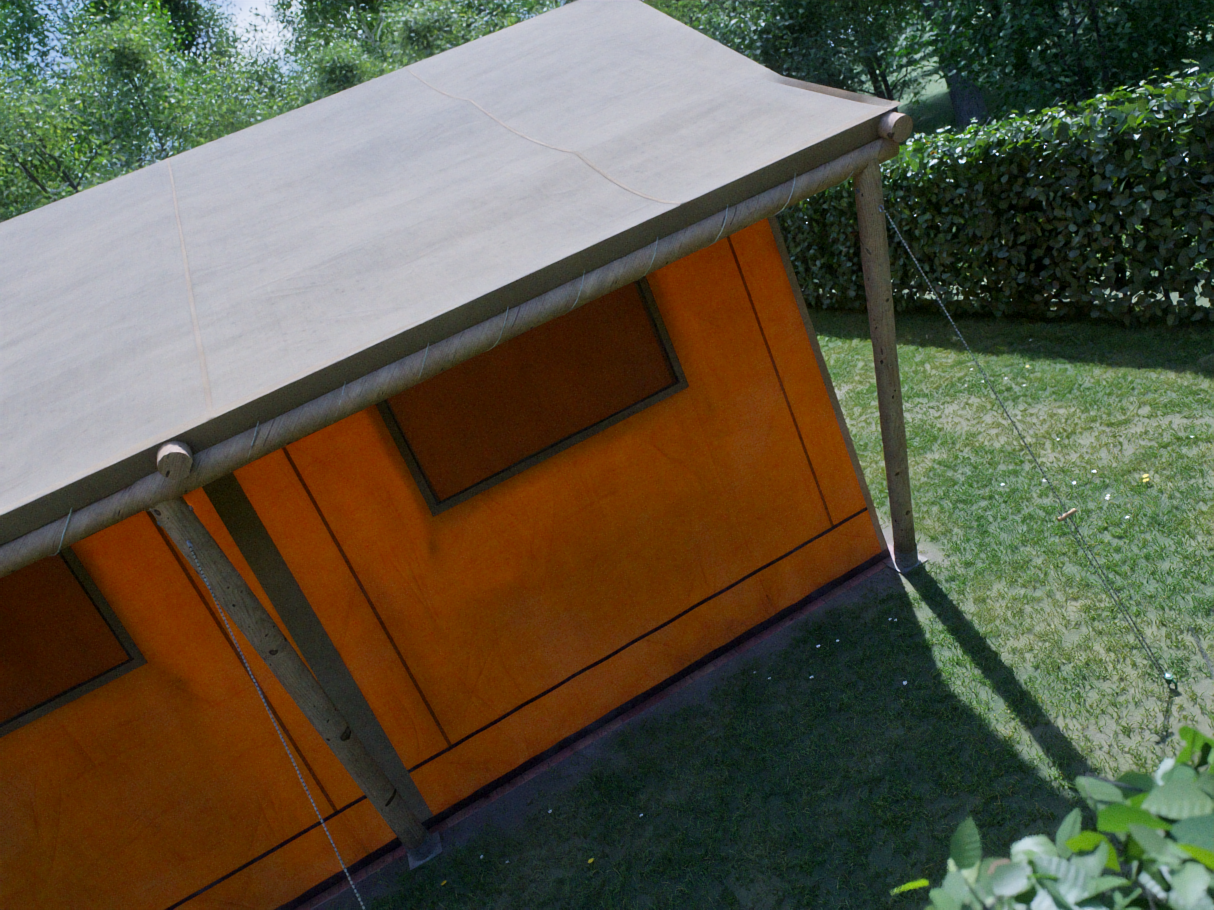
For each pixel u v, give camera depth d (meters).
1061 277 5.732
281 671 2.807
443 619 3.502
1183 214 4.866
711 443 3.755
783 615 4.023
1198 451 3.927
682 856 2.937
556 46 4.859
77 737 3.144
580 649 3.728
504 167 3.545
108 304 3.379
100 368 2.878
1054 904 0.917
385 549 3.382
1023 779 2.692
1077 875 0.935
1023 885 0.947
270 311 2.913
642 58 4.180
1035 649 3.187
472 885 3.224
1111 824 0.962
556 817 3.373
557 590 3.646
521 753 3.723
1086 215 5.266
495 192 3.252
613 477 3.638
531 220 3.040
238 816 3.376
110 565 3.081
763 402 3.802
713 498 3.804
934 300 7.552
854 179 2.984
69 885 3.227
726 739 3.404
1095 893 0.916
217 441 2.432
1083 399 4.823
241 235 3.669
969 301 6.725
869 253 3.111
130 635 3.142
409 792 3.583
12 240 4.624
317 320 2.776
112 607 3.106
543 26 5.354
